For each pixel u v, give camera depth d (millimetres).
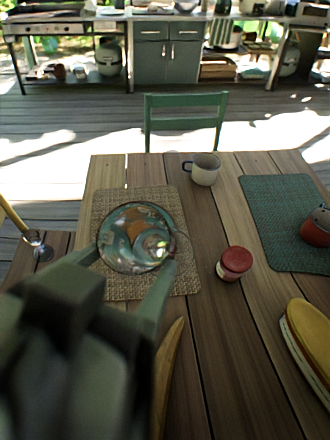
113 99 2709
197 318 489
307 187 800
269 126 2306
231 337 475
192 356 457
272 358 470
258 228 678
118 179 839
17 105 2575
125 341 117
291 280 552
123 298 516
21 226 899
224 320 489
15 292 136
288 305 452
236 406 441
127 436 115
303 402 457
